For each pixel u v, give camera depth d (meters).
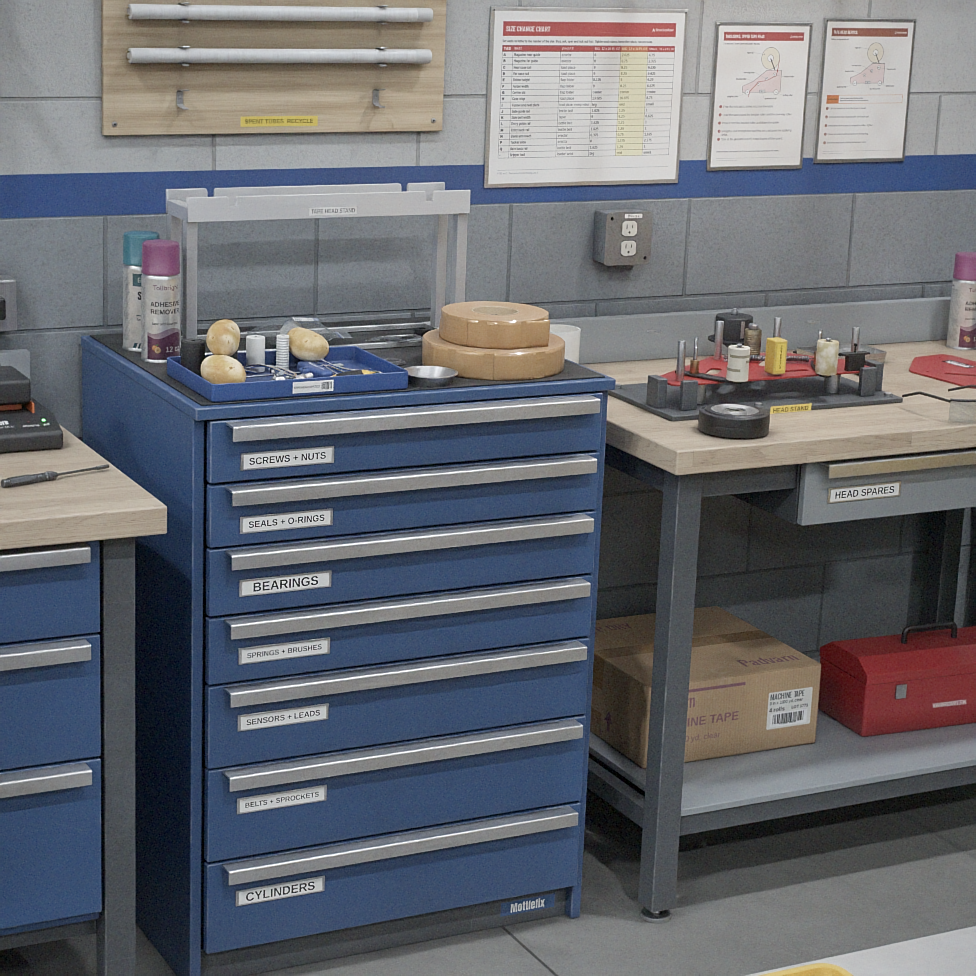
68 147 3.940
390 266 4.281
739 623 4.598
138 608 3.852
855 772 4.278
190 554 3.588
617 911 4.145
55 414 4.050
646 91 4.436
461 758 3.887
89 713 3.426
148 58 3.922
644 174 4.481
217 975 3.818
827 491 4.018
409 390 3.679
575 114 4.377
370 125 4.178
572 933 4.051
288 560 3.601
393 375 3.660
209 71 4.011
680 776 4.045
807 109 4.625
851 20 4.615
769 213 4.646
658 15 4.406
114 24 3.911
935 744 4.438
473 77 4.263
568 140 4.384
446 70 4.234
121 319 4.063
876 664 4.451
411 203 3.974
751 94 4.549
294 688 3.664
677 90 4.468
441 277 4.134
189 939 3.756
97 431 3.977
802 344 4.710
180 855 3.761
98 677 3.418
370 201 3.937
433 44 4.195
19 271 3.955
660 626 3.979
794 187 4.657
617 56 4.387
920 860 4.420
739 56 4.514
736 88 4.529
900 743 4.435
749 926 4.106
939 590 4.973
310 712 3.725
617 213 4.417
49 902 3.474
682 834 4.093
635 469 4.031
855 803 4.265
